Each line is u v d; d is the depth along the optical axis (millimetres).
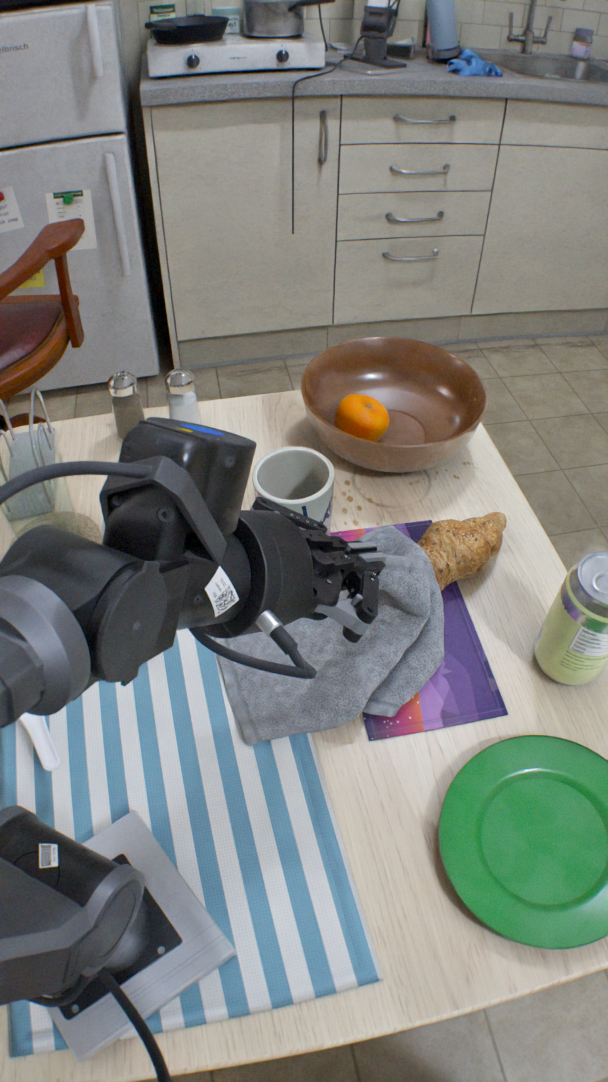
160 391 2084
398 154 1713
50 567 263
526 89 1588
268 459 627
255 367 2178
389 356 824
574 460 1891
